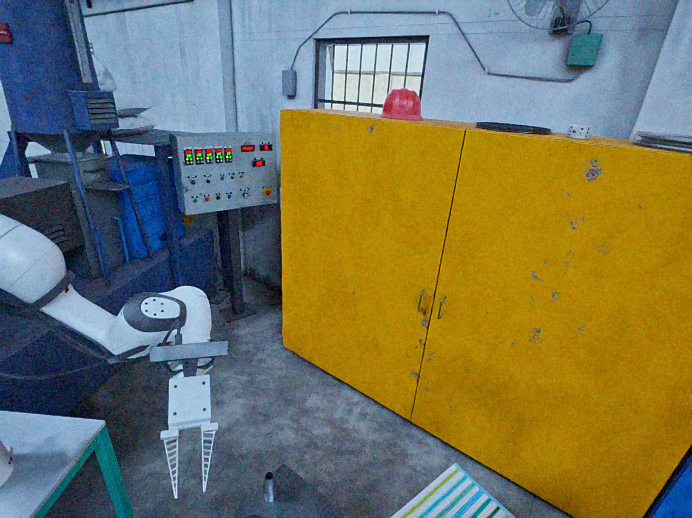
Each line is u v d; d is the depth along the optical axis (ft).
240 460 6.184
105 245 7.532
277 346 8.988
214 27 9.067
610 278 4.233
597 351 4.555
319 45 7.984
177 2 10.194
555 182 4.278
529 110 5.892
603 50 5.120
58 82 5.924
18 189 5.810
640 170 3.775
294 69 8.463
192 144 7.602
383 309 6.470
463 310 5.520
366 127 5.573
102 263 6.975
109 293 6.943
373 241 6.150
